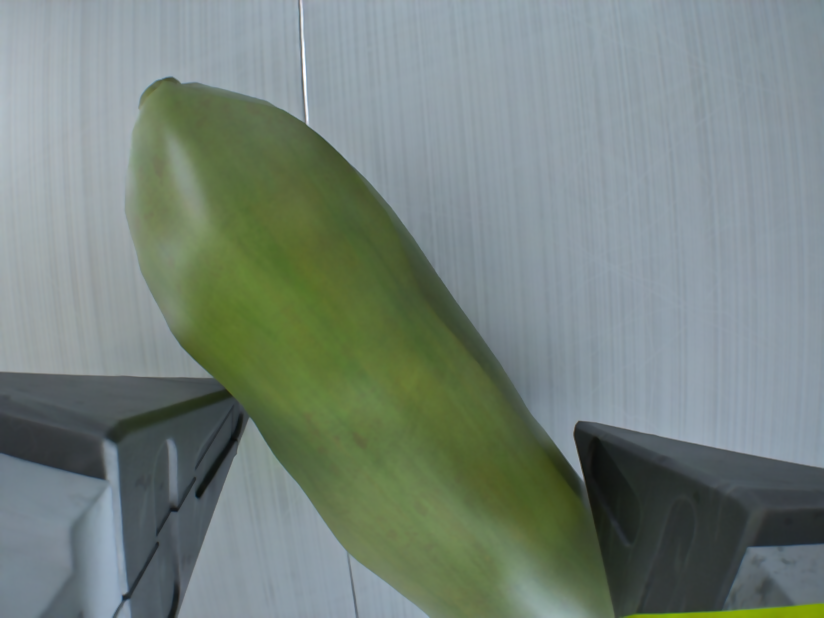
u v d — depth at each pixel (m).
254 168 0.071
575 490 0.096
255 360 0.076
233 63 0.109
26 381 0.062
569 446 0.125
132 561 0.053
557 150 0.119
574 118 0.119
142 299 0.111
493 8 0.115
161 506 0.064
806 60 0.125
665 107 0.121
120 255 0.110
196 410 0.072
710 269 0.126
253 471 0.117
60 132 0.106
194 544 0.075
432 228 0.117
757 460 0.075
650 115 0.121
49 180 0.106
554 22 0.116
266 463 0.117
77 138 0.106
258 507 0.117
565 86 0.118
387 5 0.112
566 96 0.118
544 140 0.118
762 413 0.131
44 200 0.106
